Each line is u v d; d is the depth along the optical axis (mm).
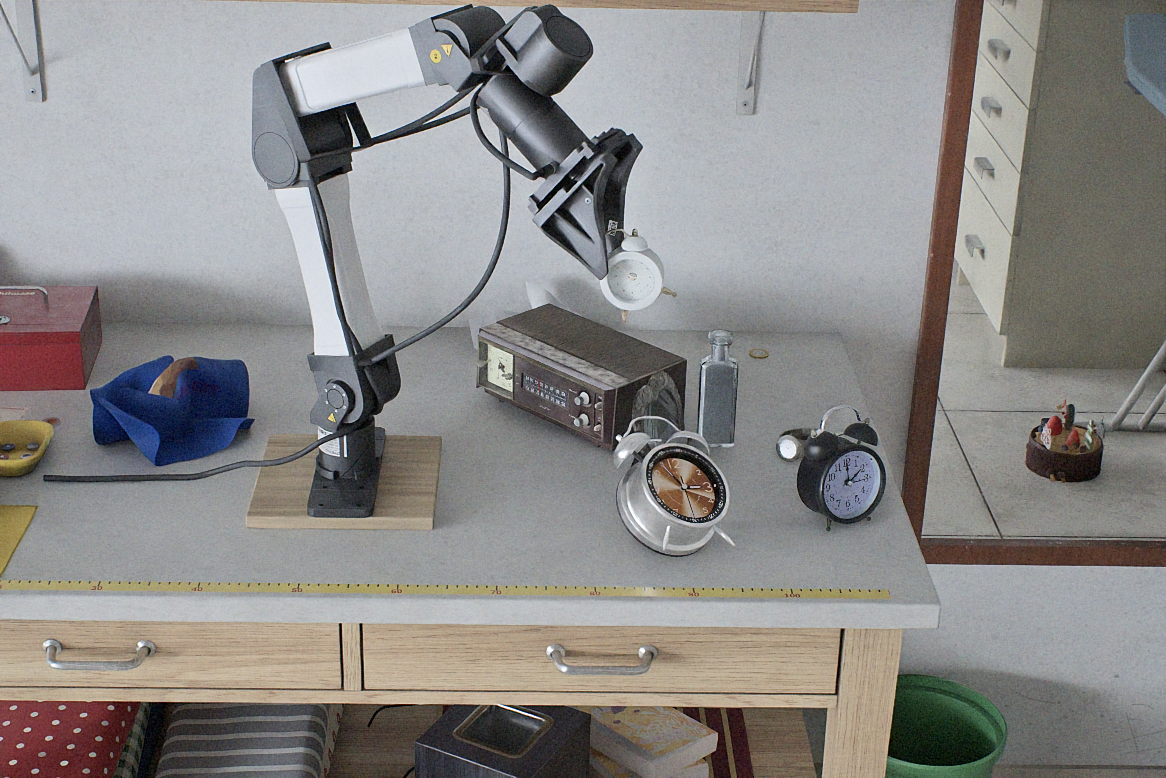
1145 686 2761
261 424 2206
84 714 2252
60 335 2247
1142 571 2677
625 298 1789
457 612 1863
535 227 2435
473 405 2268
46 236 2427
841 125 2384
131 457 2121
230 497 2040
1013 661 2738
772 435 2213
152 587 1865
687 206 2427
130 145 2377
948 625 2709
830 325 2503
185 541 1951
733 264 2462
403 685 1942
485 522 2003
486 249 2447
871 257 2462
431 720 2525
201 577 1885
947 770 2496
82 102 2351
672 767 2363
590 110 2369
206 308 2474
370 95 1831
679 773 2382
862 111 2377
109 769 2187
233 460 2120
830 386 2344
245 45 2325
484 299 2477
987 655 2733
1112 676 2753
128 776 2248
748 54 2336
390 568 1911
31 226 2420
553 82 1711
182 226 2425
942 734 2710
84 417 2212
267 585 1874
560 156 1732
